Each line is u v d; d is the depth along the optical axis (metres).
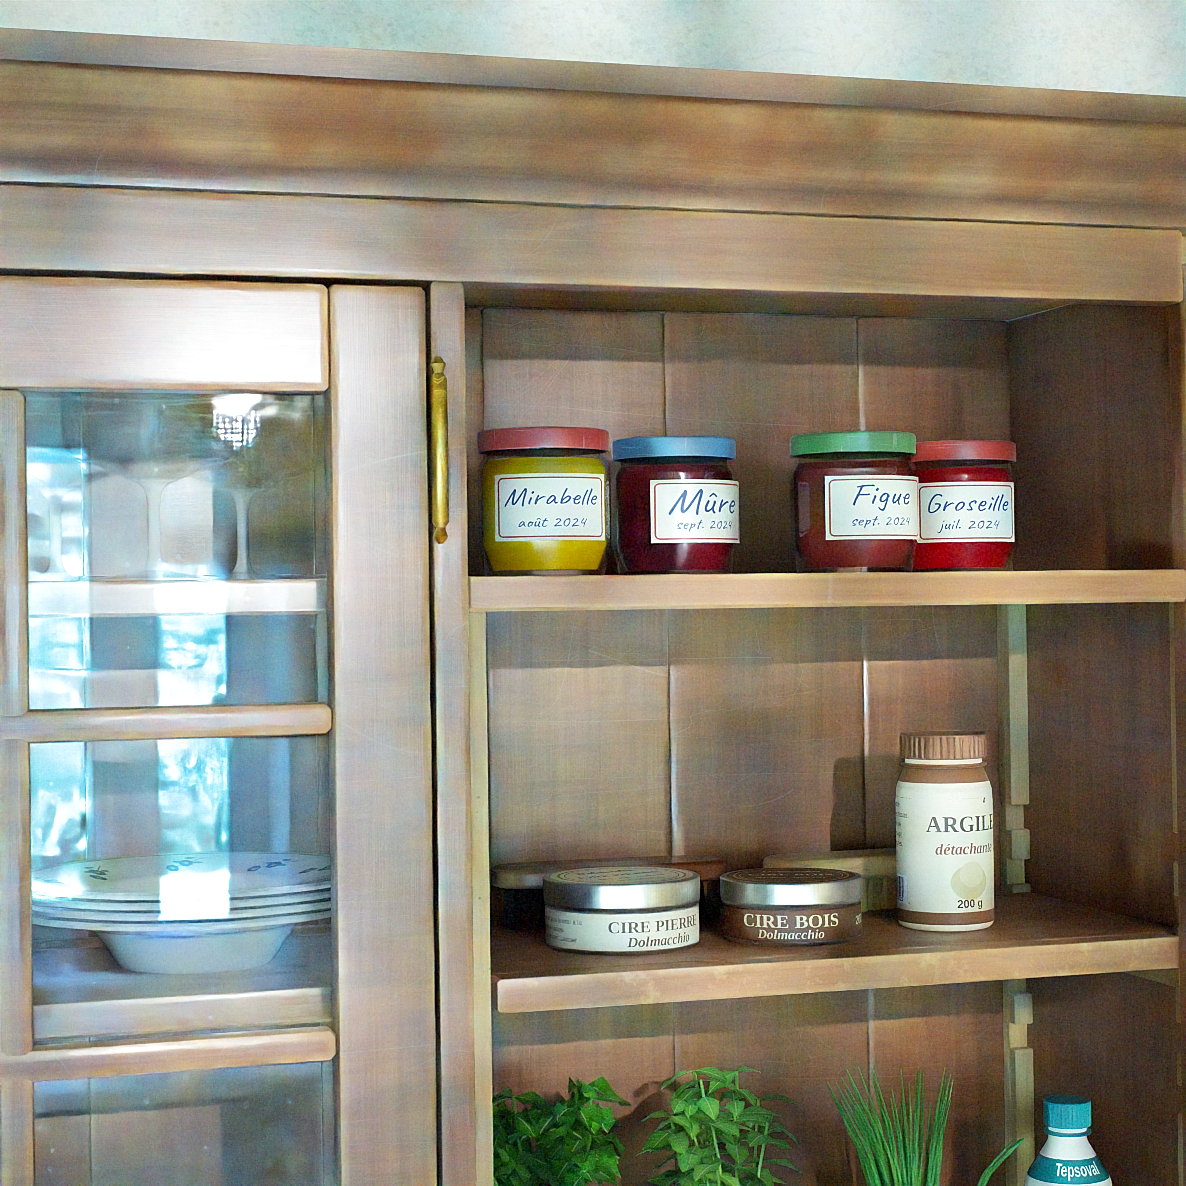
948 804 1.442
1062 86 1.728
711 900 1.515
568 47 1.615
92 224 1.204
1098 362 1.544
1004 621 1.650
